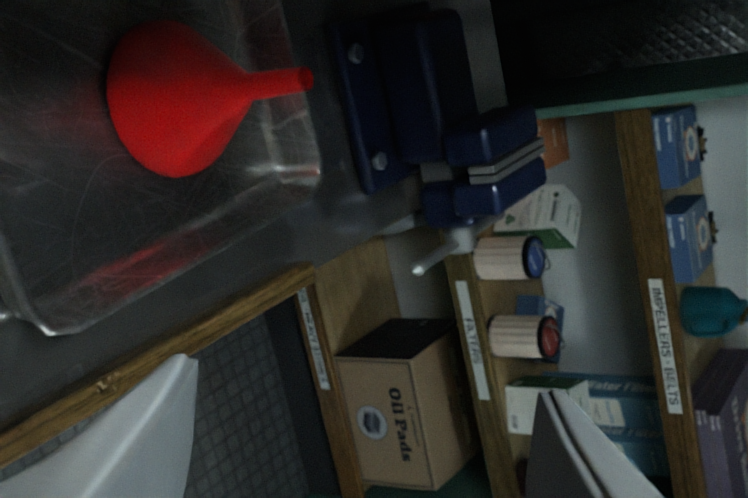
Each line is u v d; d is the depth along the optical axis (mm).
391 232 1938
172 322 713
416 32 876
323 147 866
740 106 1767
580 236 2014
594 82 1764
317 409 2146
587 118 1923
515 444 1971
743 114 1768
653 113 1620
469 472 2179
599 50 1929
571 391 1876
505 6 1944
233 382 2053
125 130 668
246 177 781
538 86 1873
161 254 689
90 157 656
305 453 2211
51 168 631
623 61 1914
